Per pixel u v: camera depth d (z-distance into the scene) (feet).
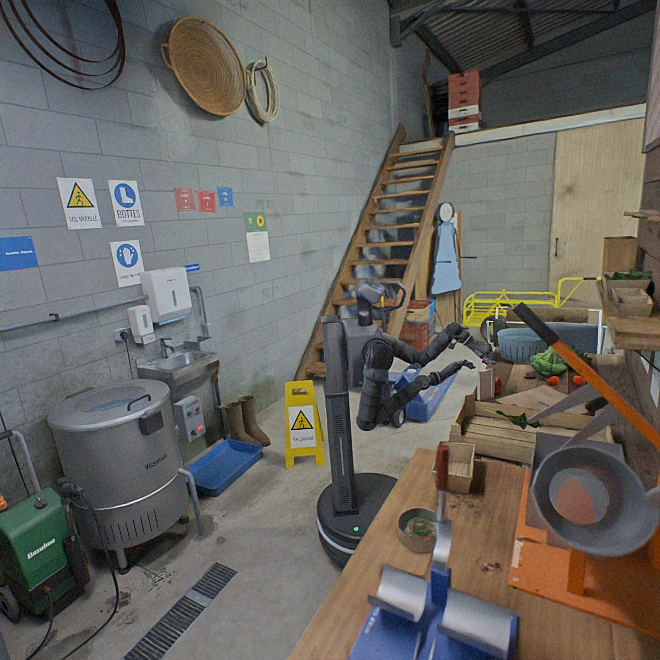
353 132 17.244
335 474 6.691
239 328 11.845
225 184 11.036
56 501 6.479
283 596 6.432
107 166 8.207
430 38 24.110
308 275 14.864
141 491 6.837
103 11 7.961
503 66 29.859
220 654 5.634
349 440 6.570
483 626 2.610
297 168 13.883
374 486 7.504
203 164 10.338
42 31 6.796
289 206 13.613
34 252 7.157
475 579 3.127
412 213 21.634
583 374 3.112
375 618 2.854
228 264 11.309
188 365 8.798
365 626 2.804
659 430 4.579
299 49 13.588
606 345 16.148
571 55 28.215
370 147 18.771
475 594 3.005
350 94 16.823
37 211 7.174
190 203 10.042
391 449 10.223
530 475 3.833
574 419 5.074
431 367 15.396
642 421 3.001
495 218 19.748
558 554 3.255
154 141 9.093
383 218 20.566
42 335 7.358
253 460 9.999
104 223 8.222
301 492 8.879
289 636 5.801
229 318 11.465
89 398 7.768
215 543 7.639
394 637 2.715
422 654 2.596
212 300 10.871
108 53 8.093
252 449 10.468
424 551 3.402
